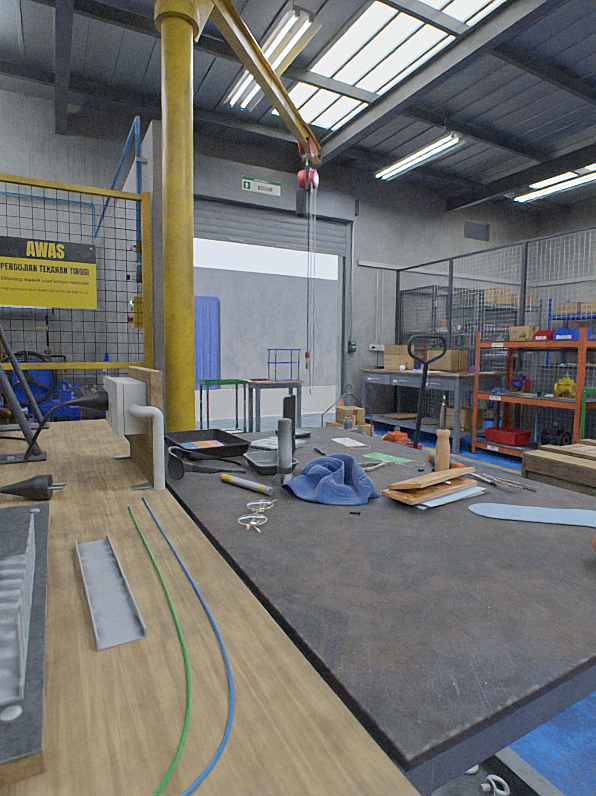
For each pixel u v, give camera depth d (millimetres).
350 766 227
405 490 835
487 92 4323
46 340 4544
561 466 1941
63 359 4411
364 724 374
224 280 12809
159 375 690
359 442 1370
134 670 295
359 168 6208
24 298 2010
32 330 4593
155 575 424
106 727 249
